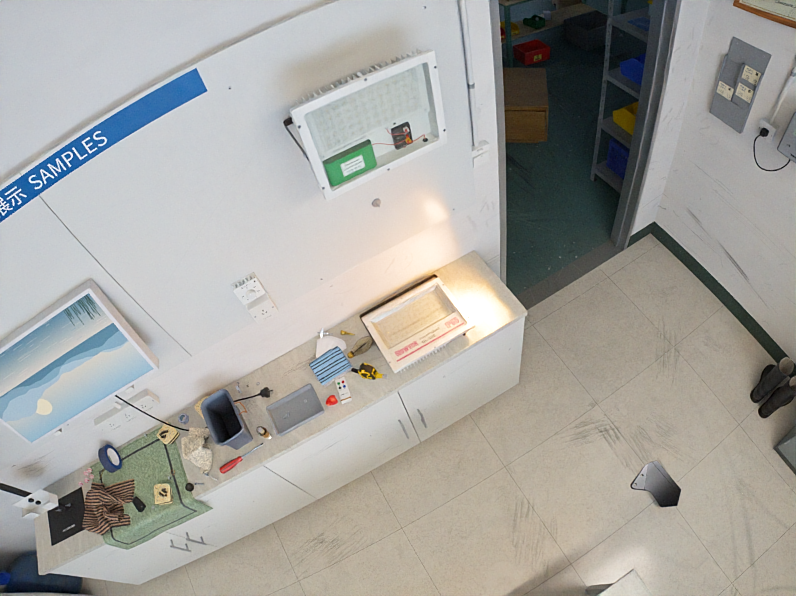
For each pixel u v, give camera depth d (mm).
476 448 2419
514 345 2103
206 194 1239
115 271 1245
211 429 1687
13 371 1174
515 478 2296
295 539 2295
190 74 982
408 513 2290
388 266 1913
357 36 1119
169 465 1768
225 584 2194
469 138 1564
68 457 1736
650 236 2952
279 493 2043
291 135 1157
